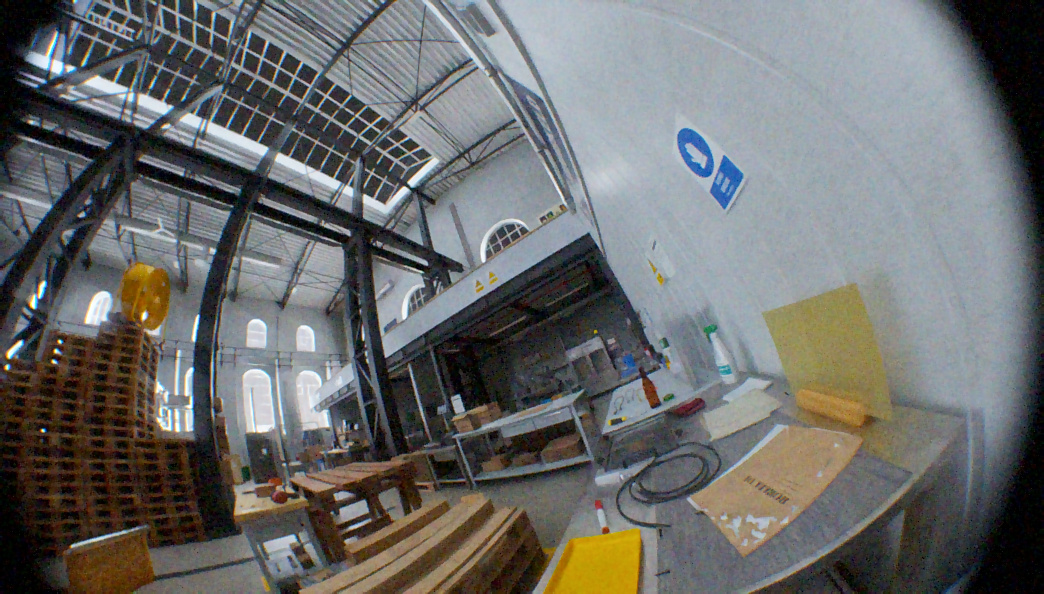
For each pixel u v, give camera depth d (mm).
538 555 941
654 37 264
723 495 235
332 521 874
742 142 282
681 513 268
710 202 544
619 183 1302
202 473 1028
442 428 6907
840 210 120
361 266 5868
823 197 148
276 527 549
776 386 413
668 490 361
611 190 1561
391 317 13507
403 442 4528
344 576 477
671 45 248
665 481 400
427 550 725
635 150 822
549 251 5285
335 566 583
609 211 2029
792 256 291
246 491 754
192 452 1100
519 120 2483
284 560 548
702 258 791
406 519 1079
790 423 250
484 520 1087
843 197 105
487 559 824
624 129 777
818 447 137
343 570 561
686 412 712
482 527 1012
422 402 6814
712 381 837
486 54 1679
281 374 10301
